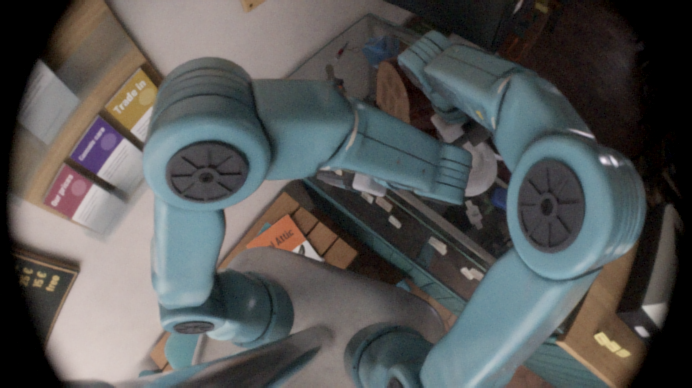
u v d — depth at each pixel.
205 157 0.173
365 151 0.247
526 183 0.175
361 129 0.234
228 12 0.525
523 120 0.190
